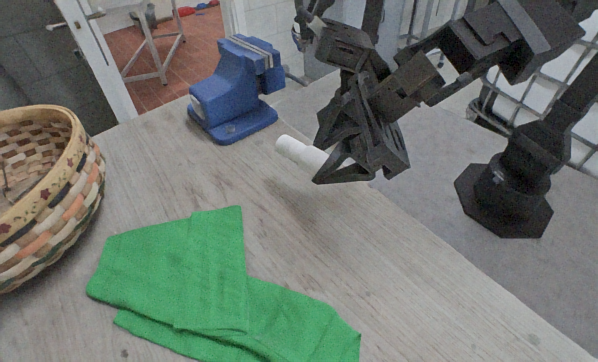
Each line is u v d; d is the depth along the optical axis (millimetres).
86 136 373
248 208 400
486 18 228
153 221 390
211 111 485
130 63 2733
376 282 317
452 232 520
